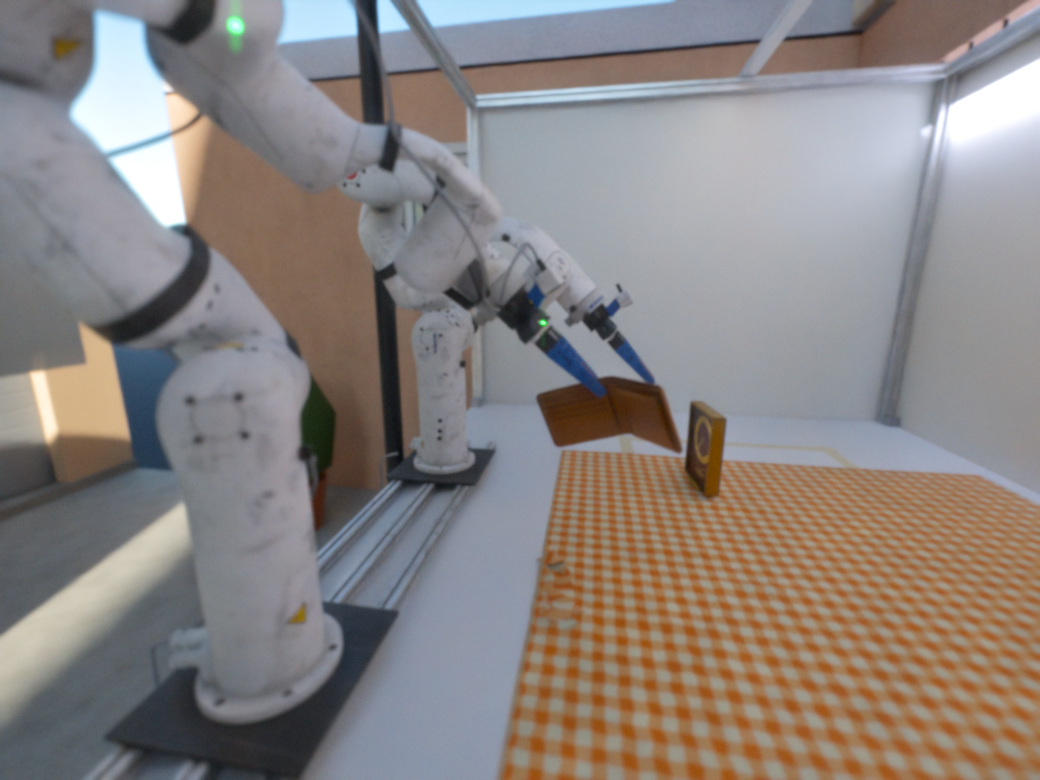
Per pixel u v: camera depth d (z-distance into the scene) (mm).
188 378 325
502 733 398
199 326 360
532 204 1342
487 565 635
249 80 369
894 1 1705
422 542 655
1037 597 570
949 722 408
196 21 297
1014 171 934
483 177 1348
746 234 1263
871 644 496
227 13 309
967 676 455
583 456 1035
